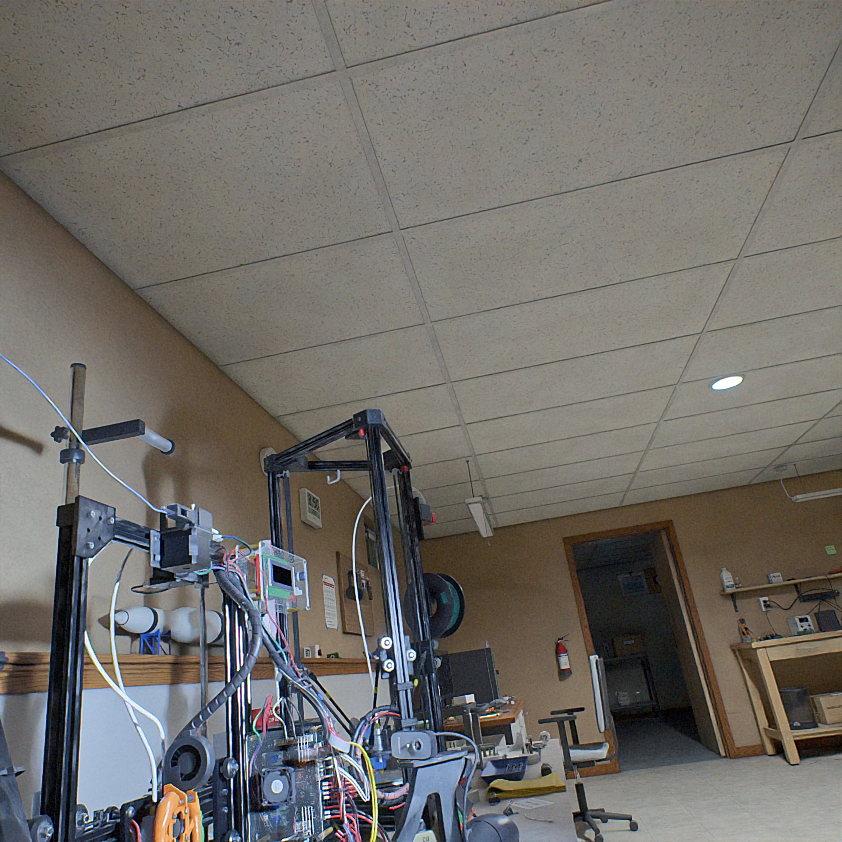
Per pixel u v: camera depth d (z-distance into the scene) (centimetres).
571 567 637.2
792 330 318.3
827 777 445.1
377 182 186.2
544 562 644.3
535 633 623.6
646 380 352.6
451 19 143.4
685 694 983.1
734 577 610.2
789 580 586.4
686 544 627.3
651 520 640.4
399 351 283.6
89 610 166.3
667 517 638.7
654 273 252.5
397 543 597.0
